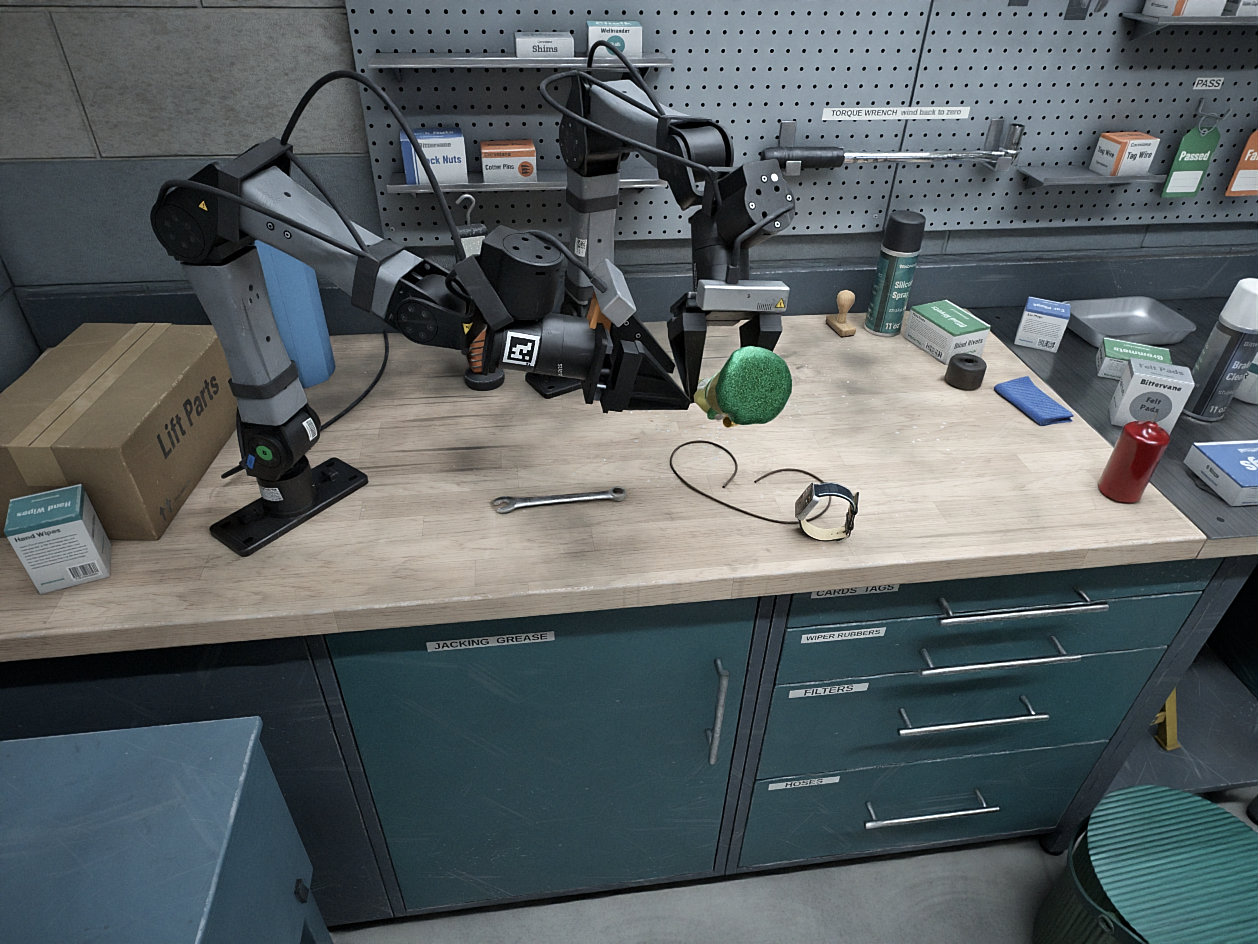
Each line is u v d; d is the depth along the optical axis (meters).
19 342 1.326
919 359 1.401
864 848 1.500
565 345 0.791
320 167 1.272
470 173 1.274
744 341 0.911
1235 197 1.496
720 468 1.136
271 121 1.224
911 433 1.217
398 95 1.203
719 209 0.834
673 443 1.182
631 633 1.059
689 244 1.432
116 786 0.762
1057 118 1.361
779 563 0.984
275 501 1.003
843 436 1.206
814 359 1.392
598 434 1.196
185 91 1.185
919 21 1.241
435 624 1.000
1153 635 1.223
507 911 1.515
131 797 0.753
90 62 1.147
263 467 0.963
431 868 1.335
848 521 0.999
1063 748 1.384
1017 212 1.454
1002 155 1.348
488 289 0.745
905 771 1.358
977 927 1.511
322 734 1.095
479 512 1.048
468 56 1.161
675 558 0.987
